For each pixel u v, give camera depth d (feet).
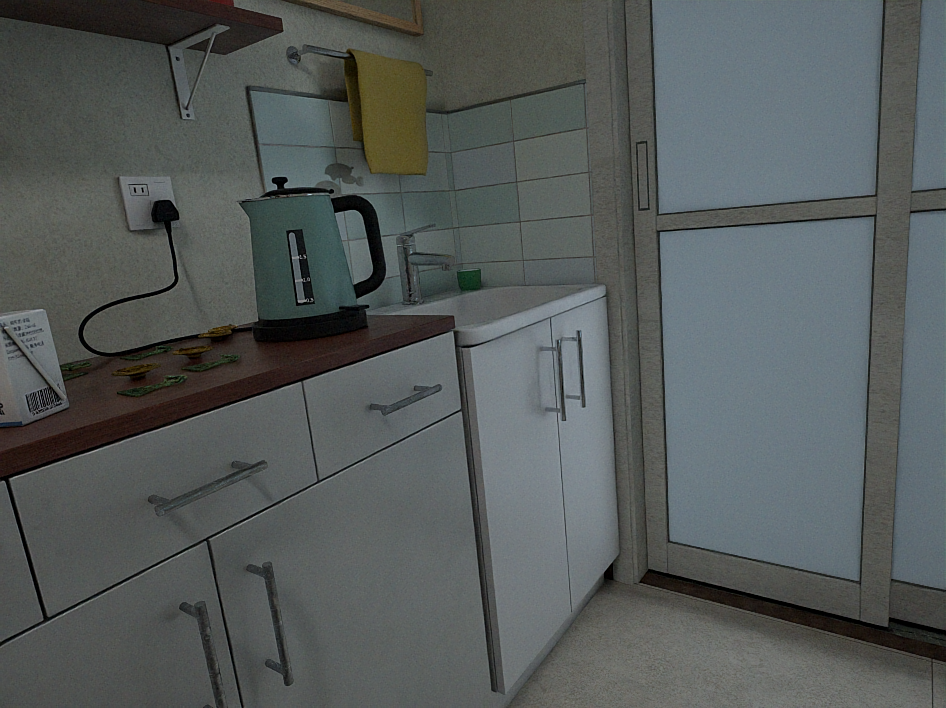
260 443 2.406
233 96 3.835
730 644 4.681
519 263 5.429
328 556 2.717
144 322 3.457
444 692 3.463
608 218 4.863
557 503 4.420
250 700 2.423
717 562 5.297
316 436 2.631
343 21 4.522
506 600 3.910
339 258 3.174
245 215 3.942
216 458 2.256
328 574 2.722
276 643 2.512
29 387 1.989
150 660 2.091
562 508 4.488
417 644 3.249
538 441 4.151
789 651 4.550
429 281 5.412
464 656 3.607
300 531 2.585
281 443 2.486
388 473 3.006
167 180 3.495
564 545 4.542
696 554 5.391
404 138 4.721
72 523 1.876
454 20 5.268
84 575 1.910
